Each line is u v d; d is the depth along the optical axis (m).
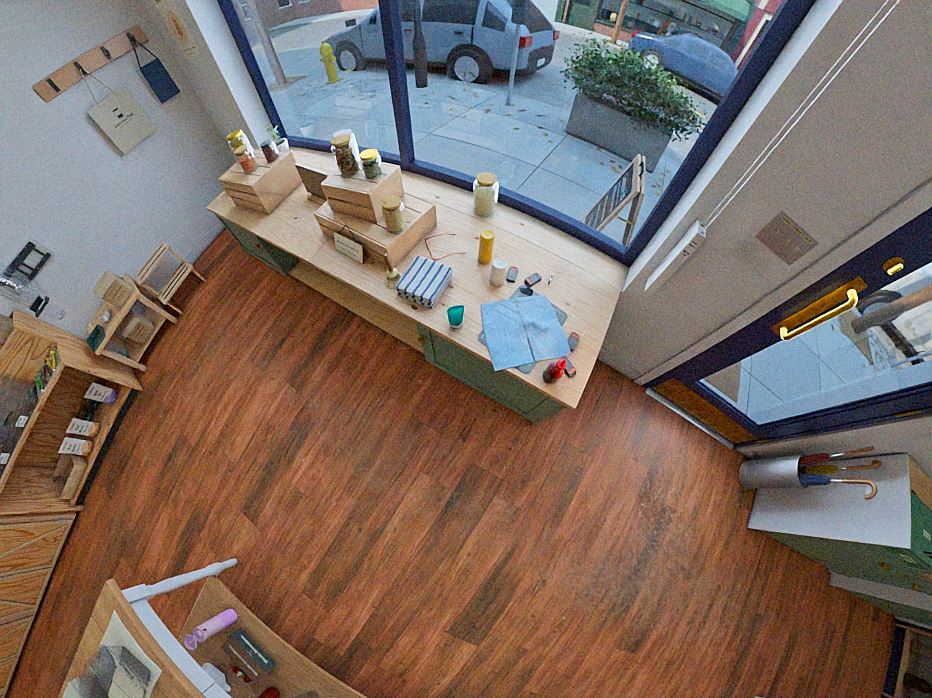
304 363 1.589
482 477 1.406
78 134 0.639
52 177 0.623
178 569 1.067
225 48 0.810
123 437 1.326
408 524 1.312
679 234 0.744
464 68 3.003
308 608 1.099
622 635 1.060
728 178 0.501
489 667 1.019
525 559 1.255
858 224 0.319
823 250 0.428
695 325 0.992
